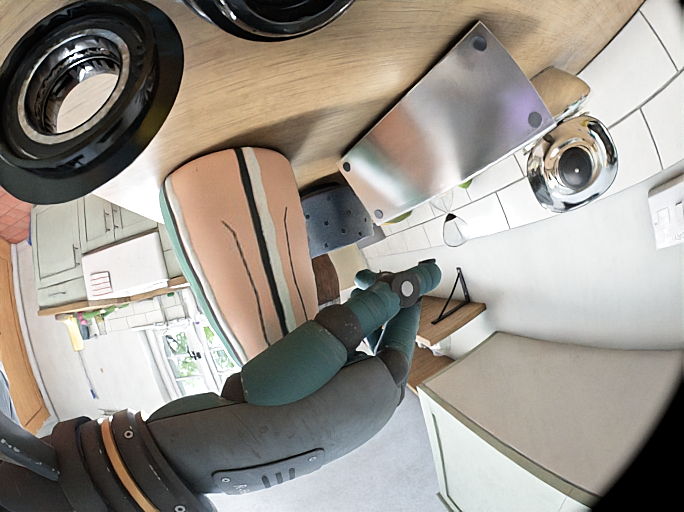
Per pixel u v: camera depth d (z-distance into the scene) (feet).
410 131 0.454
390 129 0.490
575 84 0.371
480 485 0.520
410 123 0.446
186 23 0.193
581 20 0.227
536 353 0.995
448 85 0.350
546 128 0.236
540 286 1.144
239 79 0.296
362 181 0.618
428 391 1.431
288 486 2.312
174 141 0.365
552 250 1.029
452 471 0.929
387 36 0.289
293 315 0.395
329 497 1.867
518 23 0.275
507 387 0.916
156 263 3.595
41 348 4.514
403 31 0.284
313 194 0.798
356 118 0.500
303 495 2.024
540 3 0.212
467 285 2.109
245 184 0.416
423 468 1.833
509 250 1.469
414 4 0.237
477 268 1.915
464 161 0.384
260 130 0.428
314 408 0.201
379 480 1.952
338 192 0.787
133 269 3.559
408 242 3.223
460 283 2.231
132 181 0.419
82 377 4.402
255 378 0.228
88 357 4.635
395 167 0.520
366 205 0.641
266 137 0.458
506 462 0.394
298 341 0.263
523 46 0.351
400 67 0.367
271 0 0.170
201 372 5.091
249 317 0.375
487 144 0.335
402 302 0.309
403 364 0.249
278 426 0.183
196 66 0.250
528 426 0.494
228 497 2.081
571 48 0.363
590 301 0.662
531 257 1.235
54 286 3.475
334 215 0.771
